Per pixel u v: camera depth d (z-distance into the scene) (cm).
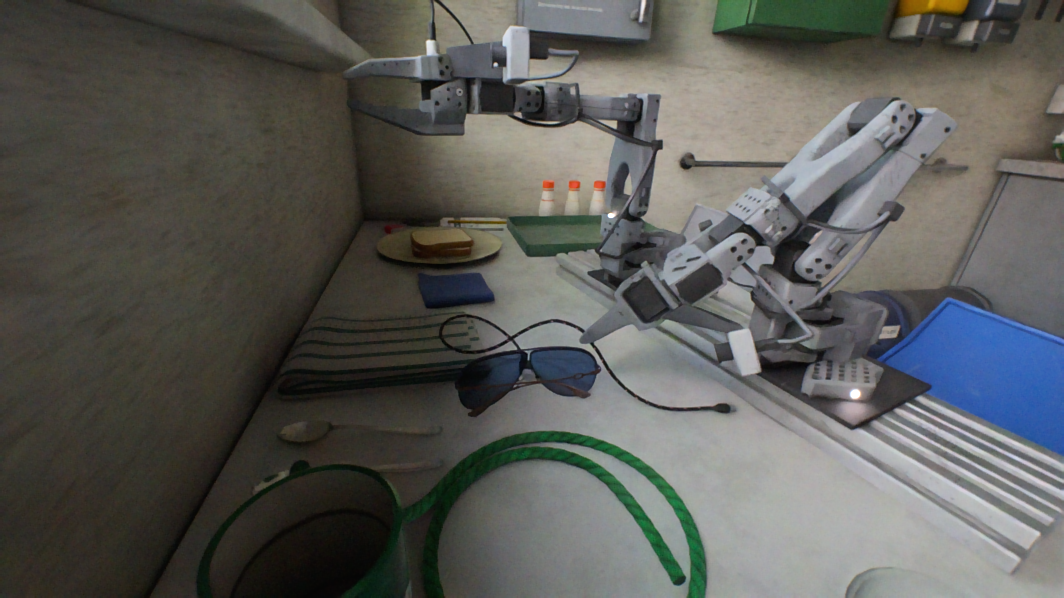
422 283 67.0
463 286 67.5
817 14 98.2
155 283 28.1
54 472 20.2
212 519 30.1
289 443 35.7
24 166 19.5
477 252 84.8
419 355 46.5
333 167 79.4
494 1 96.8
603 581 27.1
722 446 38.7
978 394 51.7
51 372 20.3
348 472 22.7
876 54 121.1
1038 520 27.9
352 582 25.9
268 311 46.2
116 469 24.0
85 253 22.6
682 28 107.5
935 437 34.9
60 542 20.3
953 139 138.4
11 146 19.0
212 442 33.9
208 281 34.5
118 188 25.2
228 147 39.1
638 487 34.1
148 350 27.1
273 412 40.5
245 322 40.7
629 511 31.4
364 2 91.9
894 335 129.5
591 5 93.6
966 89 131.9
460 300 63.0
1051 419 45.9
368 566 25.7
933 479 31.4
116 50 25.6
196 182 33.5
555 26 93.8
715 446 38.6
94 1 22.5
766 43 113.4
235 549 19.8
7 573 17.9
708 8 106.9
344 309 61.1
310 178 64.4
